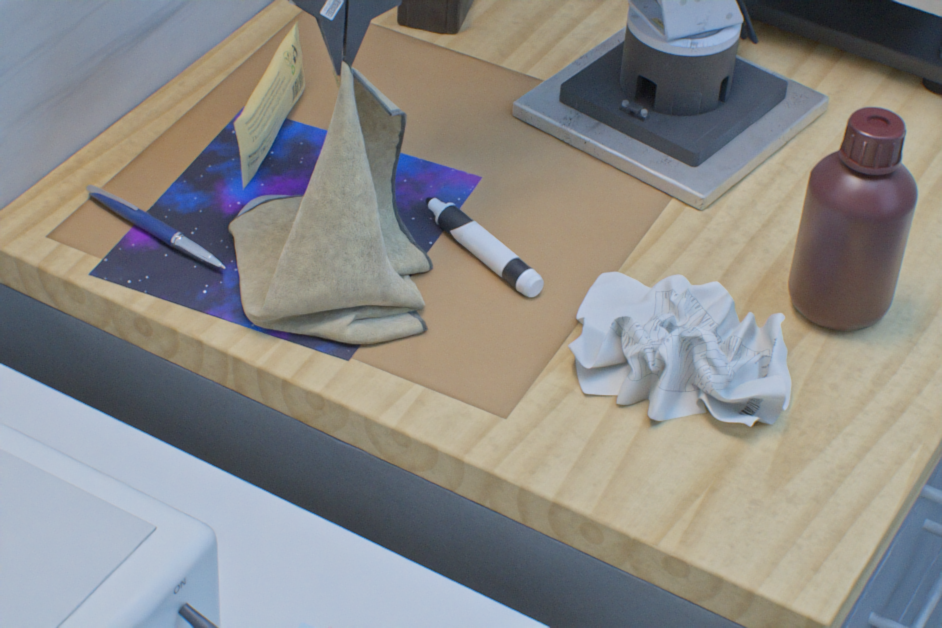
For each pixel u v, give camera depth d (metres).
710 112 1.697
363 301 1.485
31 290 1.569
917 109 1.772
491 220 1.619
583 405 1.461
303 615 1.362
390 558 1.405
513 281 1.545
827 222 1.471
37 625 1.115
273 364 1.476
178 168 1.649
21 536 1.164
